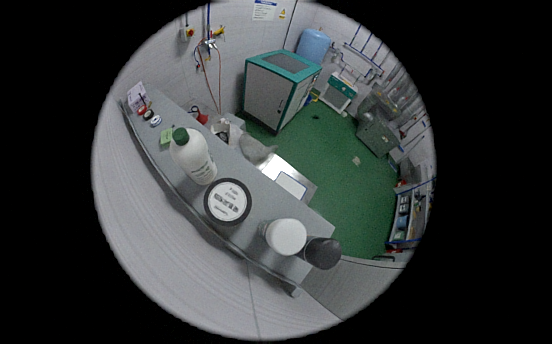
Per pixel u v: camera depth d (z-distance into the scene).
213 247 0.316
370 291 0.170
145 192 0.230
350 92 2.006
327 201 1.763
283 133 2.083
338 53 1.787
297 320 0.132
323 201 1.754
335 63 2.020
